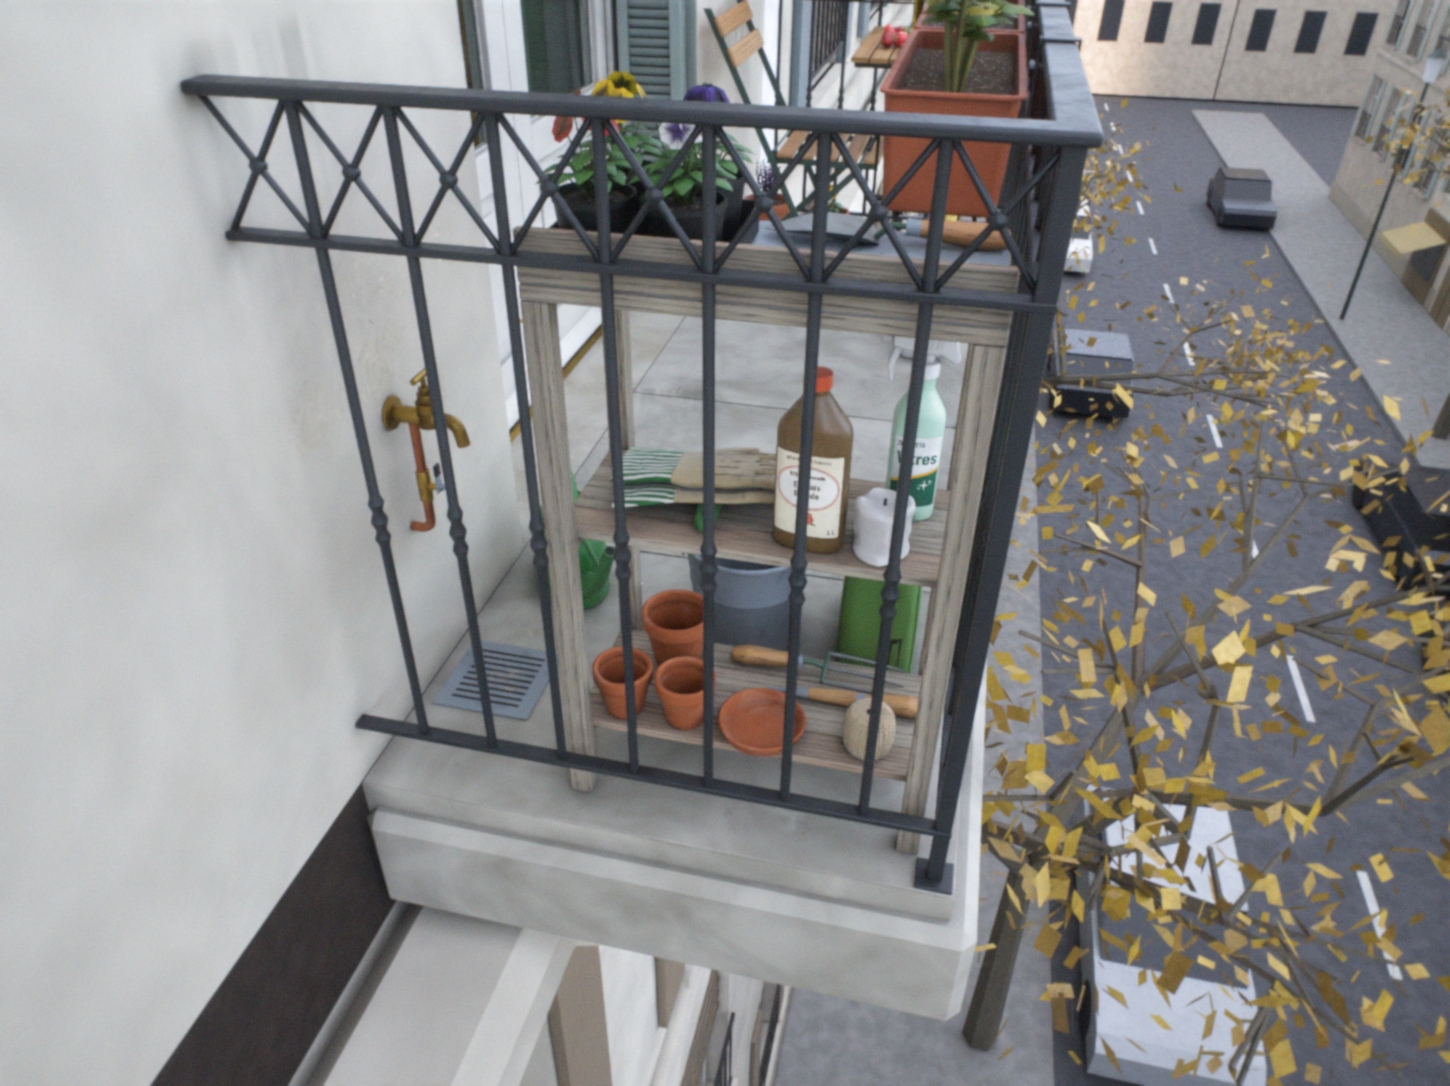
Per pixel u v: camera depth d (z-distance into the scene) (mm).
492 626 1907
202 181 1089
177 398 1096
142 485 1064
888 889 1442
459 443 1516
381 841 1617
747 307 1082
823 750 1486
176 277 1071
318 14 1238
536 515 1254
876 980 1514
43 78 888
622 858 1536
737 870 1497
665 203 1117
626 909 1563
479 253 1075
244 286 1175
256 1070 1418
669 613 1642
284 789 1392
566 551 1323
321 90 1007
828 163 947
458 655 1839
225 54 1096
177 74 1035
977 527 1512
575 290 1118
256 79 1041
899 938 1449
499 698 1742
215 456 1167
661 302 1102
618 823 1527
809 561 1286
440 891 1655
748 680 1609
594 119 973
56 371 942
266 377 1236
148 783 1133
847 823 1529
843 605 1685
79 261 950
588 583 1835
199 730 1204
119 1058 1148
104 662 1047
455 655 1839
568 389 2727
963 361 2884
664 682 1517
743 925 1517
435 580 1746
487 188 2283
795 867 1467
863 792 1382
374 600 1556
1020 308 971
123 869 1114
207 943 1274
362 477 1476
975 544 1528
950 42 1435
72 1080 1083
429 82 1507
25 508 929
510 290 1094
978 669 1218
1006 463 1063
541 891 1590
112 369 1005
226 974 1321
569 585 1354
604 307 1078
